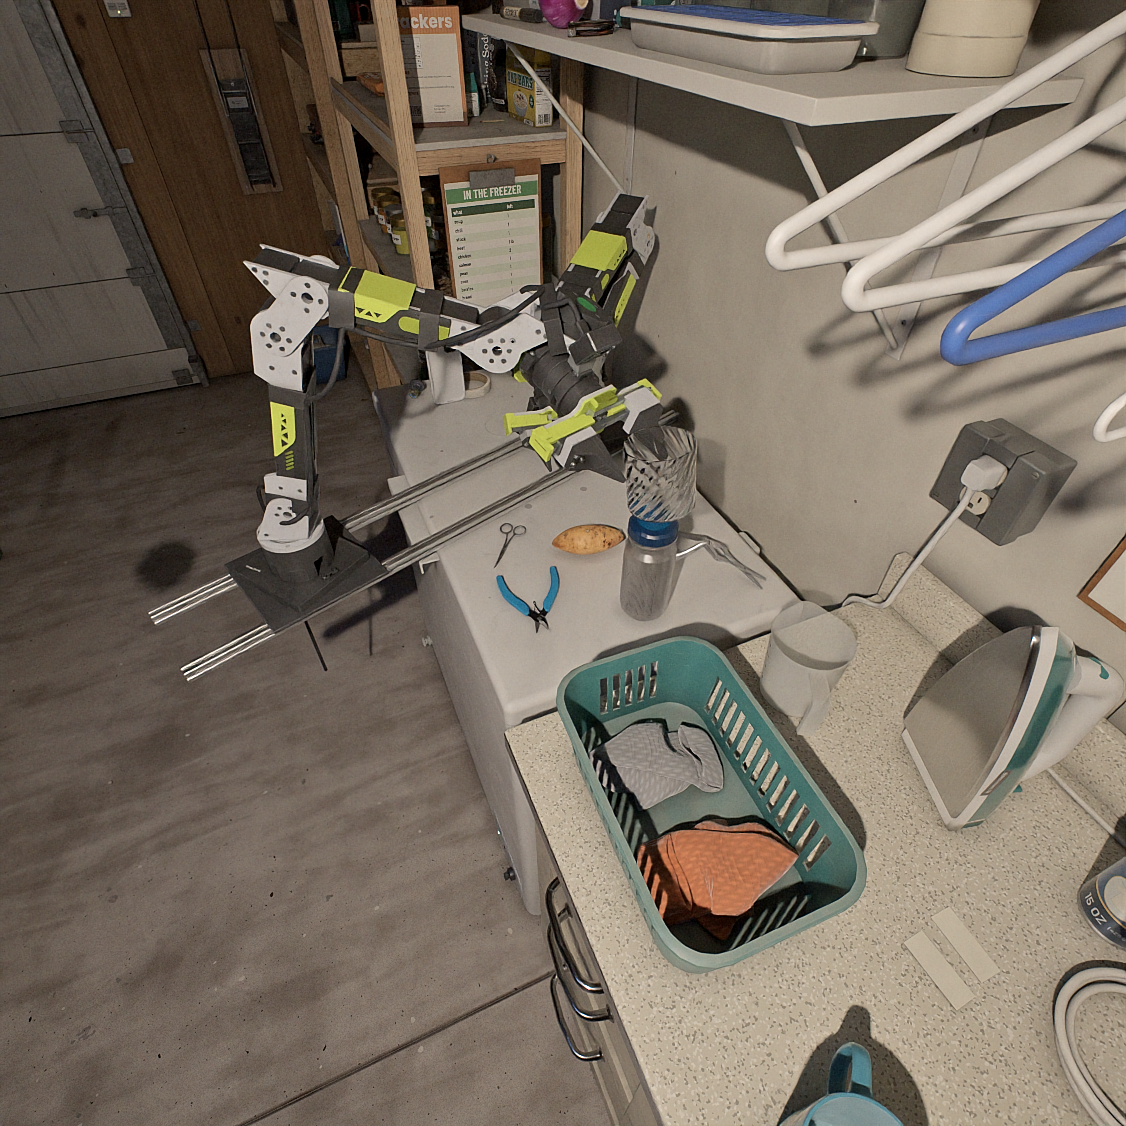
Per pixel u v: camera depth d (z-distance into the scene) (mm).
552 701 880
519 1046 1276
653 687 818
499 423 1368
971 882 648
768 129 934
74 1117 1196
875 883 647
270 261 688
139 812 1619
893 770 736
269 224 2936
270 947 1401
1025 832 685
